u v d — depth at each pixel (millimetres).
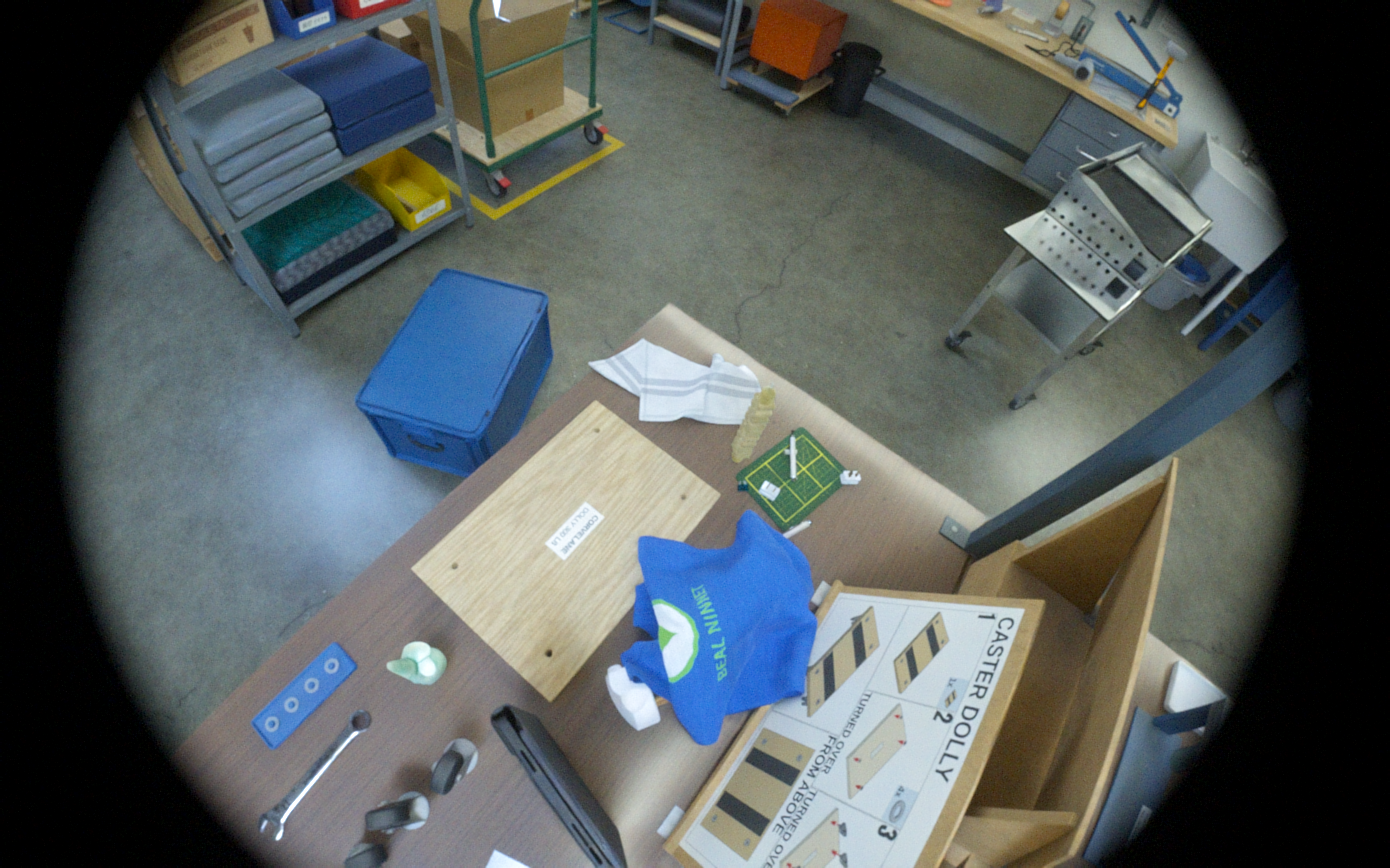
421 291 2174
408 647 678
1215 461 2281
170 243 2146
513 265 2317
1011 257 1950
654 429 978
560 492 867
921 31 3115
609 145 2892
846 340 2340
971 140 3363
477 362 1648
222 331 1942
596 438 929
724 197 2771
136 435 1663
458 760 597
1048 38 2489
